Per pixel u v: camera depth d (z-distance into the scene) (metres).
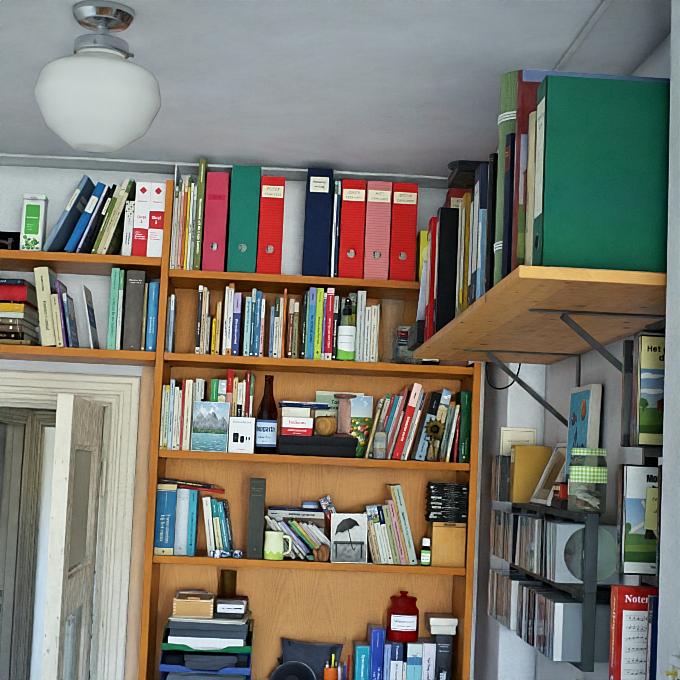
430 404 3.882
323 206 3.863
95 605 4.052
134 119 2.546
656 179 2.086
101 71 2.490
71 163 4.042
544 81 2.107
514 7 2.502
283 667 3.871
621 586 2.266
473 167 2.802
